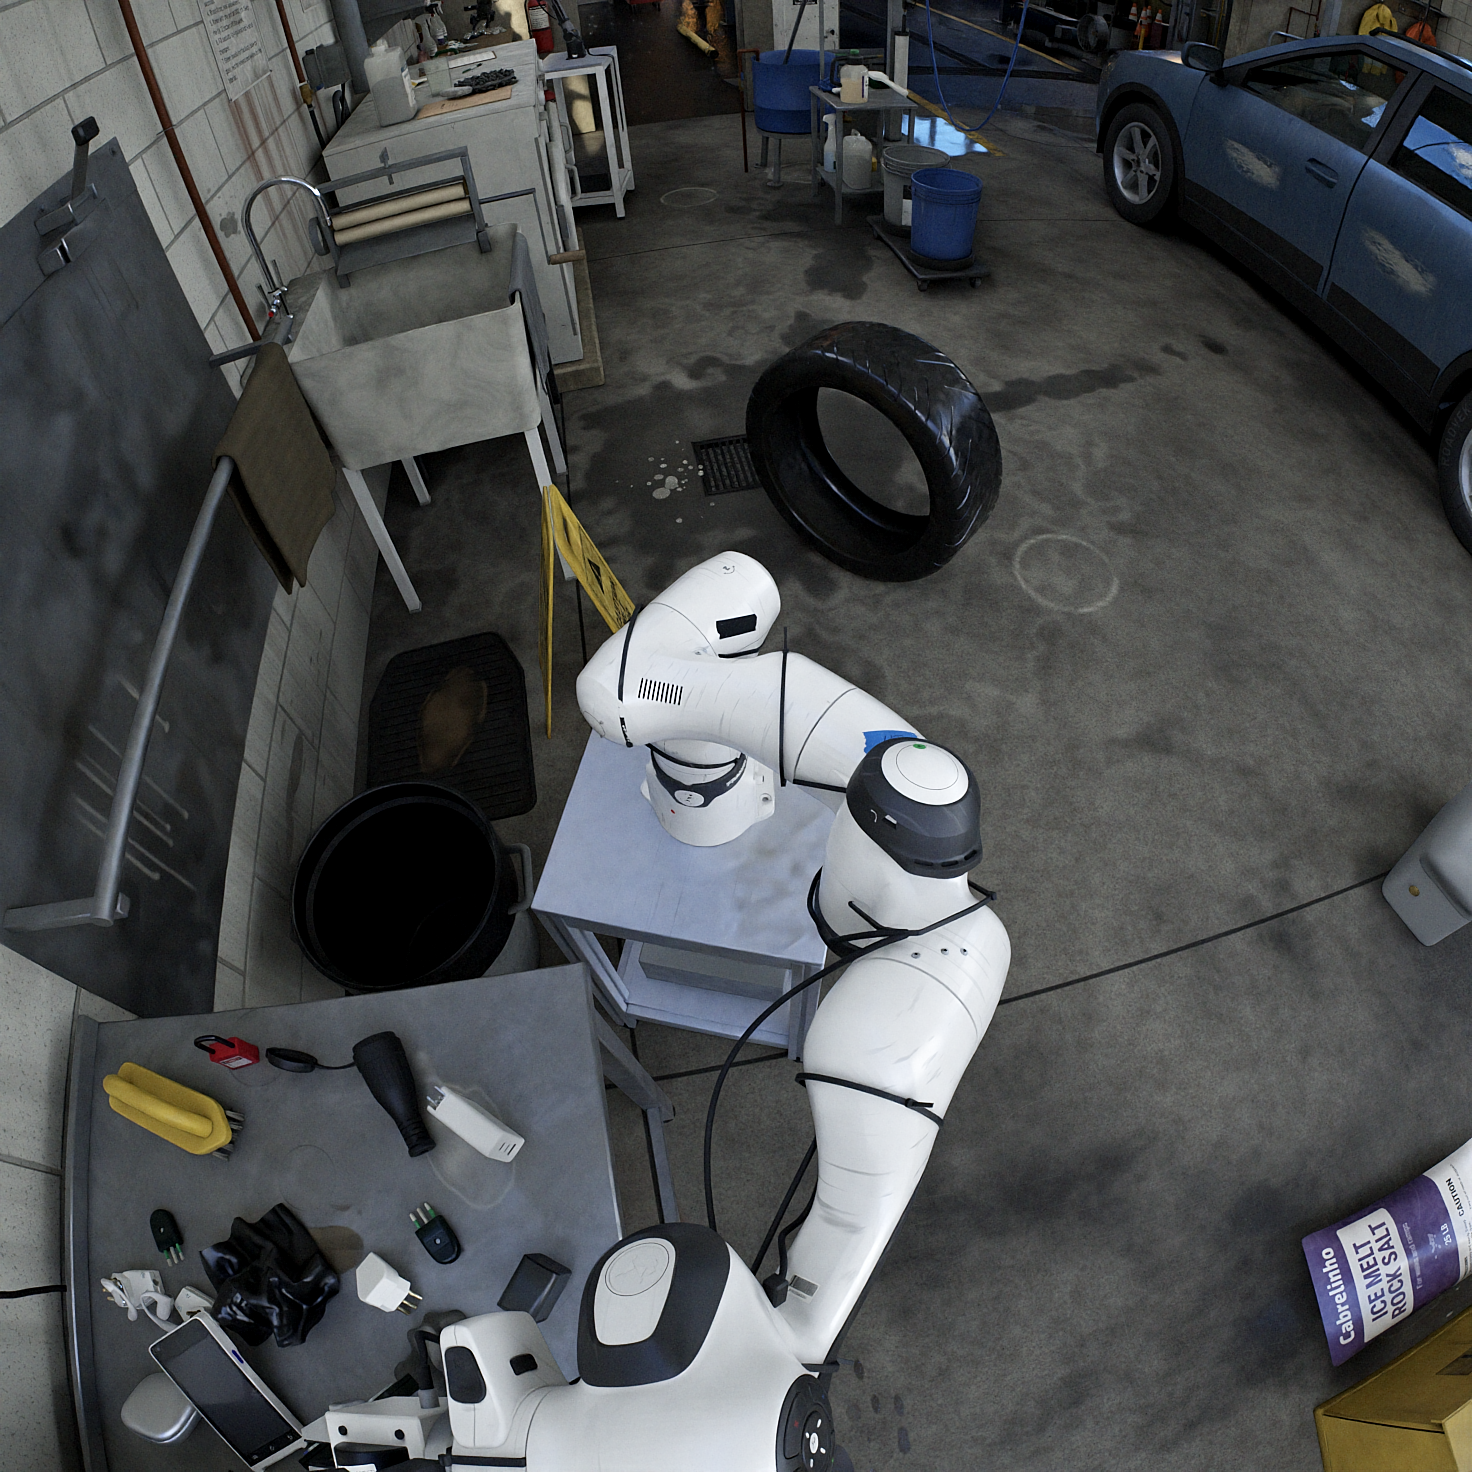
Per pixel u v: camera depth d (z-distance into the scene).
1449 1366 0.836
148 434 1.200
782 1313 0.442
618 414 2.773
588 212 3.951
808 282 3.277
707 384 2.844
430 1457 0.309
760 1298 0.379
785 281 3.293
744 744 0.774
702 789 0.992
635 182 4.186
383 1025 0.799
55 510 0.938
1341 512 2.334
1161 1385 1.110
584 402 2.835
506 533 2.456
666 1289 0.355
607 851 1.100
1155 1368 1.132
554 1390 0.336
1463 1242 1.048
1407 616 2.066
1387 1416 0.805
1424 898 1.473
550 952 1.705
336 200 2.301
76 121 0.897
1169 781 1.826
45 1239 0.643
